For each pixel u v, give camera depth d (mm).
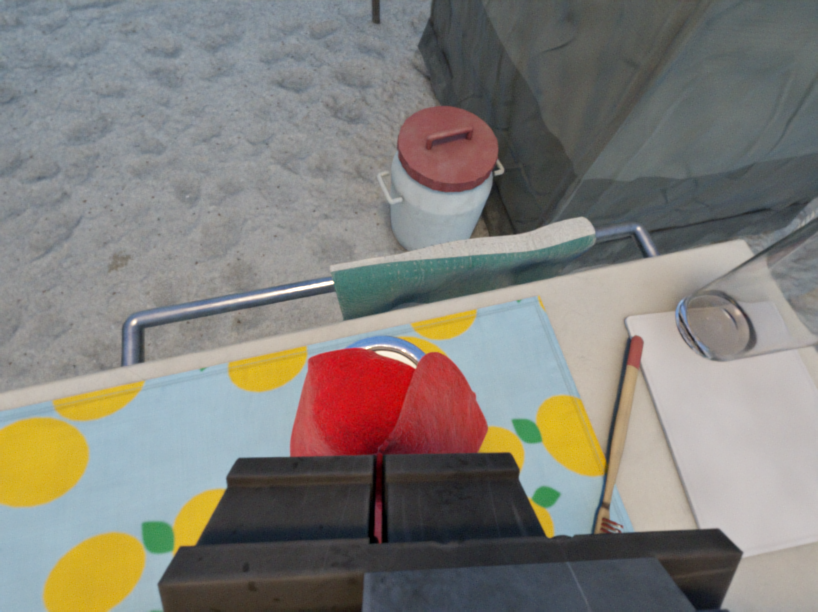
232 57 1523
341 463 66
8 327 1044
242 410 278
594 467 288
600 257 1271
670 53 575
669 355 327
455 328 320
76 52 1450
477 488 64
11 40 1440
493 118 1166
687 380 320
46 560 234
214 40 1550
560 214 969
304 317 1141
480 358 312
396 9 1745
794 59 607
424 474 65
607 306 344
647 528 277
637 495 285
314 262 1214
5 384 990
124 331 305
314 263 1212
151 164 1292
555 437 294
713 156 816
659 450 299
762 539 278
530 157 999
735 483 292
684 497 287
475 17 1138
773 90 671
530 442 290
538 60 865
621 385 317
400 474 64
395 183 1029
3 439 256
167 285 1136
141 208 1225
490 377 307
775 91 673
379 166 1388
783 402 321
